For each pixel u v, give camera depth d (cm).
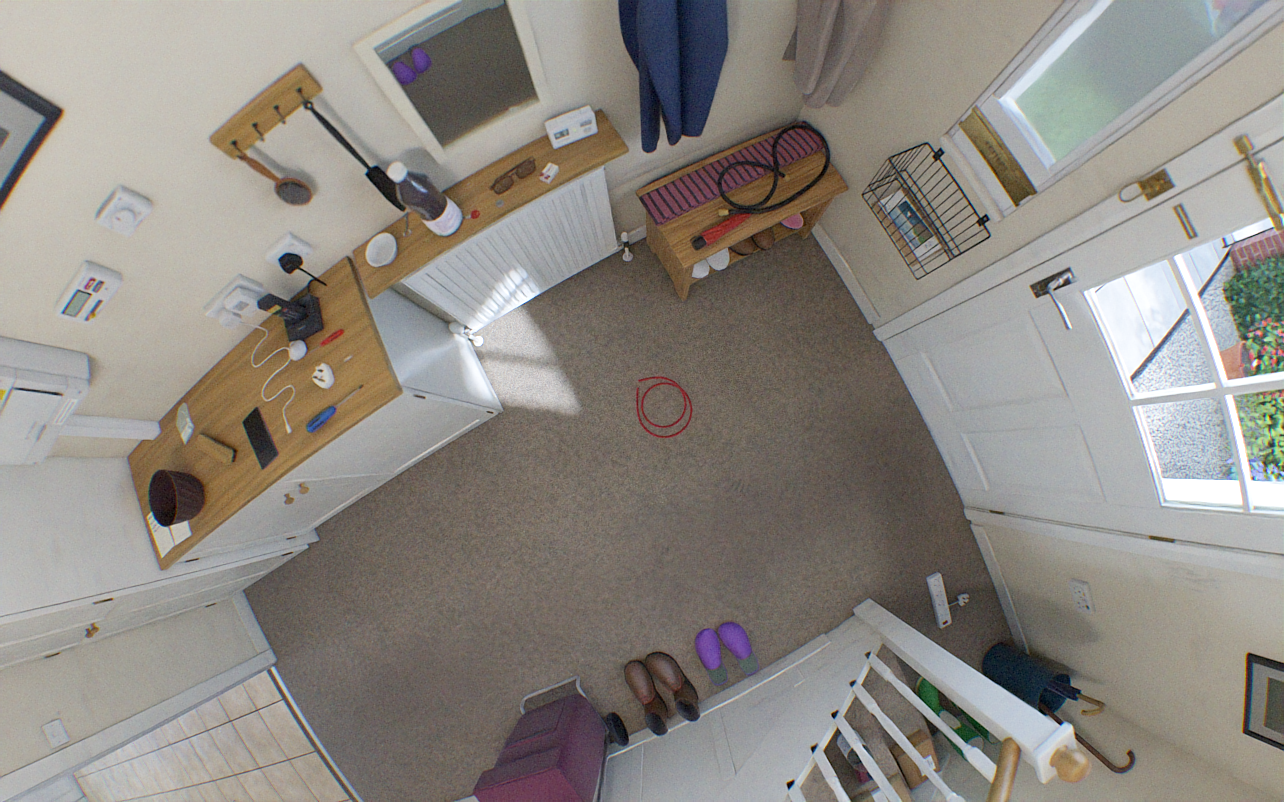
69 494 71.0
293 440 99.3
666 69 83.1
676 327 193.8
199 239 66.0
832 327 194.5
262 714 175.4
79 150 31.9
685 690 172.5
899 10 87.1
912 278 152.1
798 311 194.9
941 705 180.7
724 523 187.6
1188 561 74.4
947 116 97.4
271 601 181.5
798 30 102.3
